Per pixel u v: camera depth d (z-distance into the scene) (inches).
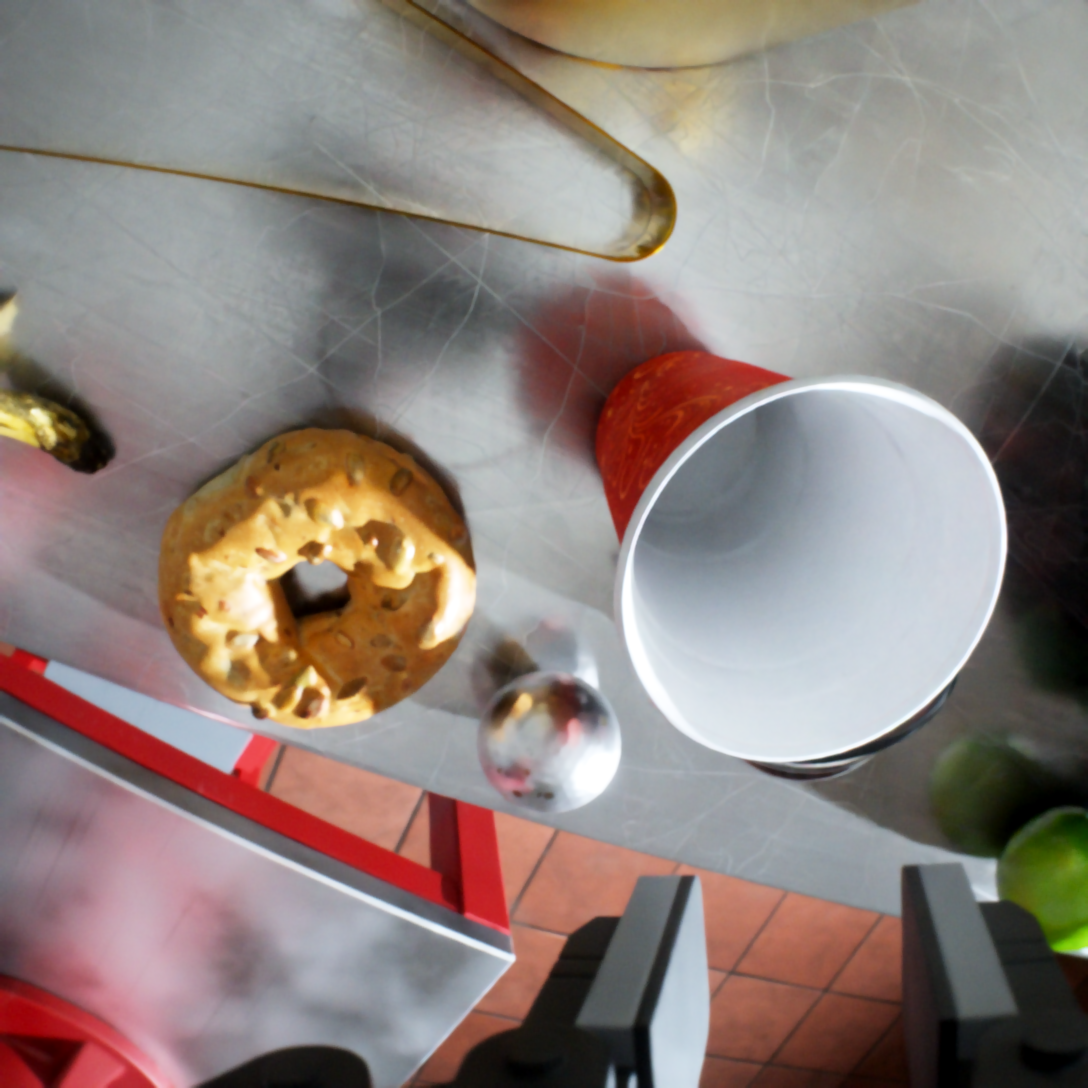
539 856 55.29
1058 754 13.86
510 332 10.37
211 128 9.11
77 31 8.49
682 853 13.33
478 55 8.70
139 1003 14.65
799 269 10.58
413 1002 15.39
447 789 12.36
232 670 10.18
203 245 9.53
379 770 12.12
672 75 9.61
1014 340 11.27
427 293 10.09
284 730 11.70
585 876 56.32
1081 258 11.01
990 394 11.49
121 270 9.47
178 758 14.49
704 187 10.10
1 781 12.80
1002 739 13.54
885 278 10.76
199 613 9.88
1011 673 13.11
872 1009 65.41
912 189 10.41
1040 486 12.08
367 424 10.50
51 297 9.43
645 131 9.79
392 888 15.03
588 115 9.65
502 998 59.21
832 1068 67.42
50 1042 14.28
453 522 10.29
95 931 13.99
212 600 9.84
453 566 10.14
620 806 12.86
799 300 10.71
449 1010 15.57
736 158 10.03
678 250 10.31
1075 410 11.75
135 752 13.92
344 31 8.97
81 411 9.93
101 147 8.97
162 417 10.11
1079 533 12.45
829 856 13.80
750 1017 63.47
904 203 10.46
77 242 9.28
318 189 9.52
